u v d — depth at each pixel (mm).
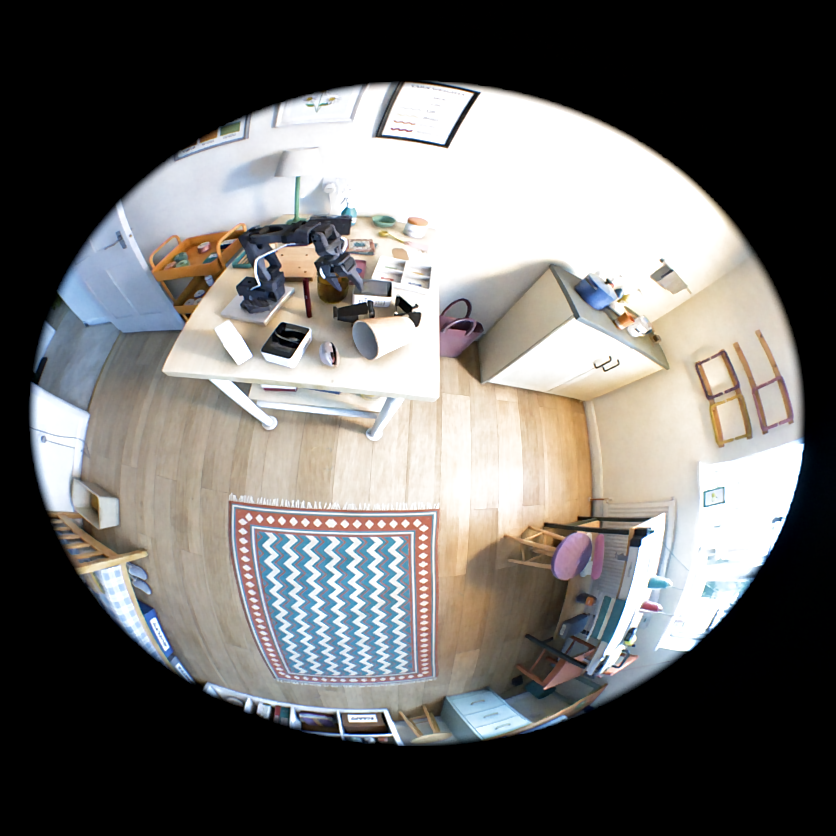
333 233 333
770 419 333
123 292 644
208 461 1060
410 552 1187
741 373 543
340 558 1086
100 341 897
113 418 866
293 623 847
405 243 754
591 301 872
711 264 468
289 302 552
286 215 693
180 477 970
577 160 329
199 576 789
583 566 909
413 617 1035
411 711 589
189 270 592
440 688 781
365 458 1312
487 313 1471
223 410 1173
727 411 659
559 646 1078
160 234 507
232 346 402
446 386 1586
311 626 869
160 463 944
